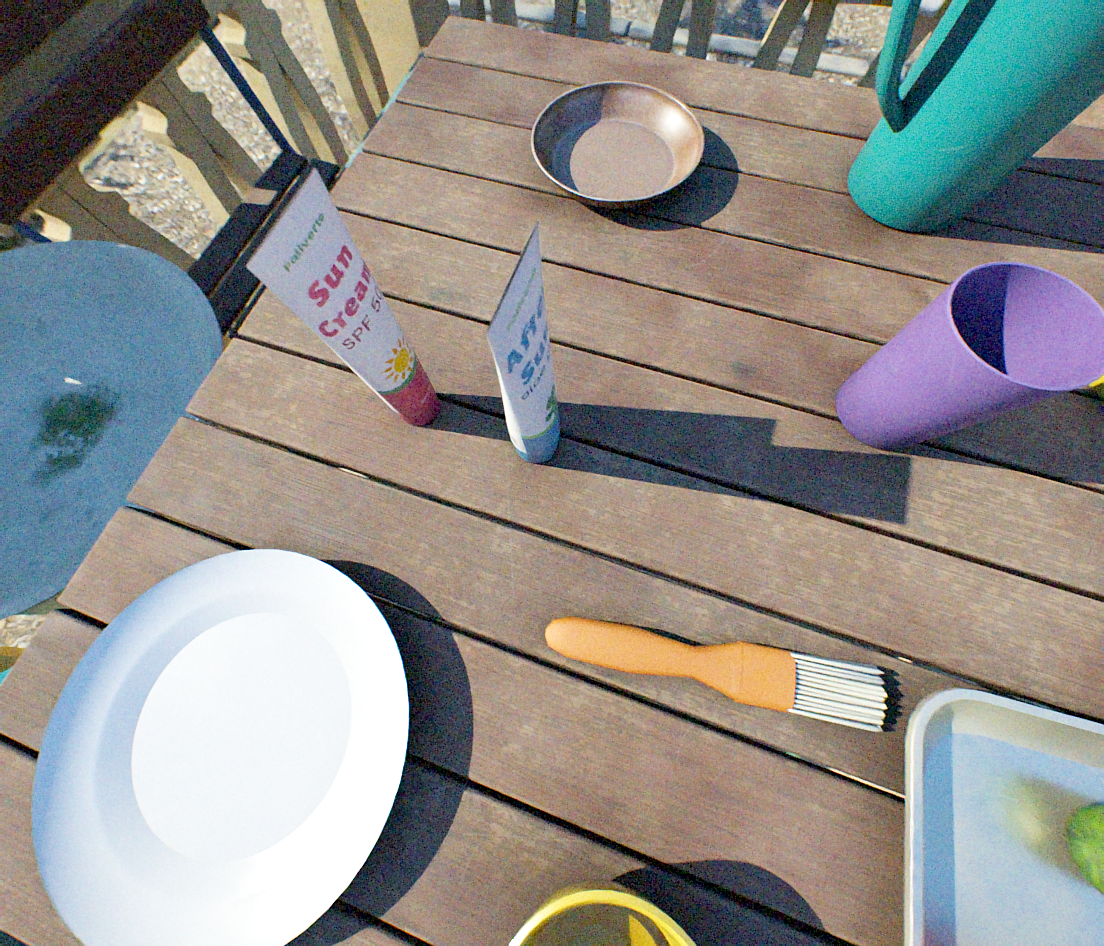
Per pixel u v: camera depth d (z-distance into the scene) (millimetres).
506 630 260
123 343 494
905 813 209
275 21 840
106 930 205
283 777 233
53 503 443
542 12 1641
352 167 391
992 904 210
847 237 347
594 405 306
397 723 229
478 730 243
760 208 360
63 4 490
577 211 365
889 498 278
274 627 258
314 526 284
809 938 210
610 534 276
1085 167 363
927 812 223
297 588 257
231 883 215
